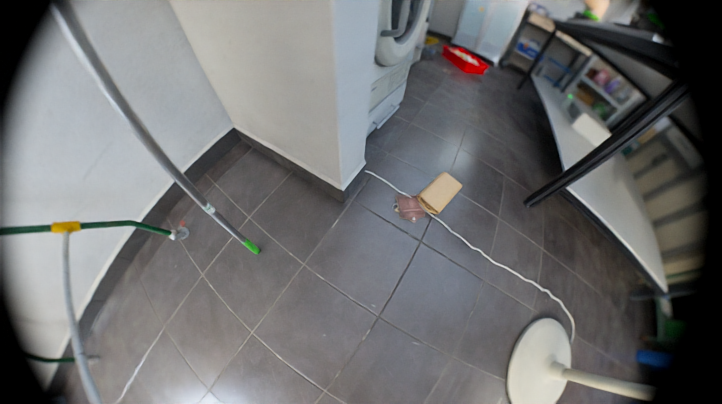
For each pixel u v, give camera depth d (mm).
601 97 1048
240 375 380
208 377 359
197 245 577
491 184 729
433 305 503
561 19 769
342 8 174
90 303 323
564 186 468
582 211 454
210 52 371
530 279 517
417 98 1039
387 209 663
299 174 711
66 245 152
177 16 285
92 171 286
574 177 421
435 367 407
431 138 853
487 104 1091
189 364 368
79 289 282
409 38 519
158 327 408
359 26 222
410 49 554
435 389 372
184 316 447
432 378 390
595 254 532
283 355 427
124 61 242
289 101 382
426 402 353
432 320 480
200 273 528
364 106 407
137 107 351
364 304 510
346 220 641
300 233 616
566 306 440
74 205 250
